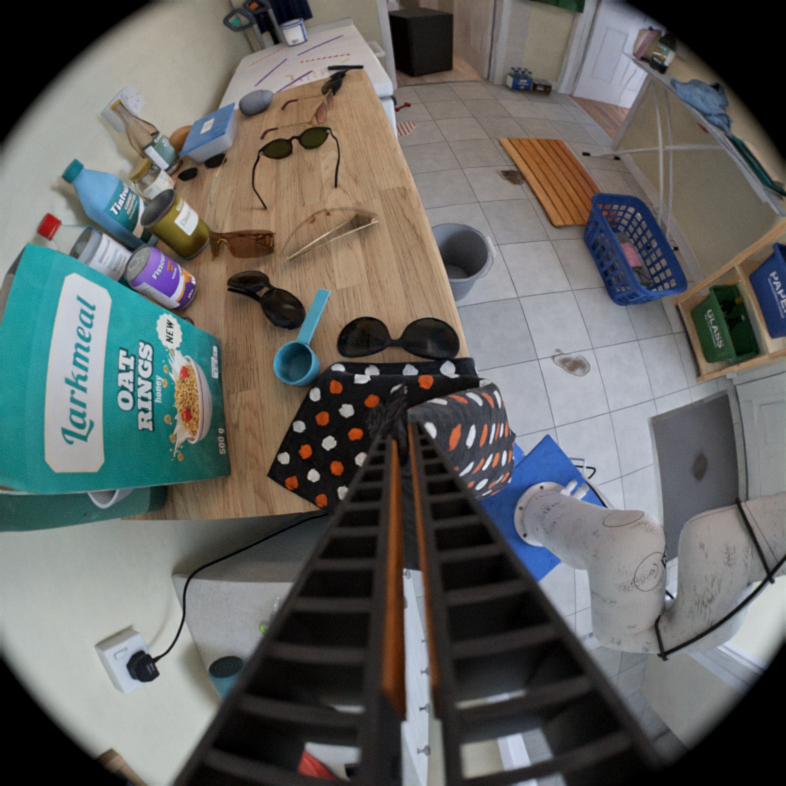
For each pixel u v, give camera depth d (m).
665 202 1.155
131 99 0.289
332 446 0.338
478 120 1.486
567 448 1.155
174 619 0.394
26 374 0.106
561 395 1.190
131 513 0.289
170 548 0.462
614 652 0.943
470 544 0.052
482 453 0.233
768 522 0.105
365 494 0.069
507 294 1.281
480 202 1.370
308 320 0.336
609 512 0.283
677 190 1.008
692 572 0.158
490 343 1.257
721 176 0.637
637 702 0.816
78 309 0.155
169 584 0.423
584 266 1.259
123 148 0.367
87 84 0.173
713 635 0.114
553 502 0.422
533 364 1.223
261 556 0.603
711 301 0.901
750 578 0.104
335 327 0.366
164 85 0.423
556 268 1.273
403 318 0.358
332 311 0.370
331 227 0.391
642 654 0.903
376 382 0.327
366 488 0.068
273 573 0.488
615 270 1.091
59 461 0.127
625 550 0.215
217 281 0.402
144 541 0.404
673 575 0.966
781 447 0.686
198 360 0.326
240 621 0.409
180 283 0.359
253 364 0.372
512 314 1.265
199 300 0.401
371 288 0.369
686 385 1.107
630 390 1.150
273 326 0.377
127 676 0.214
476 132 1.465
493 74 1.474
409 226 0.377
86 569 0.262
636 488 1.082
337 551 0.053
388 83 0.545
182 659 0.360
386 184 0.394
